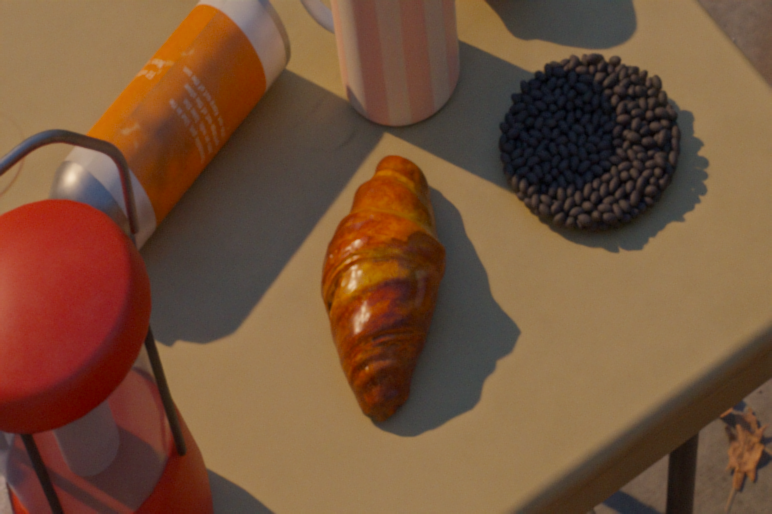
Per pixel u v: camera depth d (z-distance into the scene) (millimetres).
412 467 941
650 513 1727
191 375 991
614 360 964
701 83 1067
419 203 998
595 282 994
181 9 1154
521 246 1015
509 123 1051
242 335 1003
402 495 933
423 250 967
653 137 1038
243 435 965
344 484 940
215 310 1015
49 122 1112
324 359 987
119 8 1161
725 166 1030
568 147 1033
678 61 1079
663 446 975
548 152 1033
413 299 961
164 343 1006
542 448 939
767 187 1018
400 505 929
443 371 973
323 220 1042
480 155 1056
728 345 961
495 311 991
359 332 950
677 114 1037
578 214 1006
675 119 1038
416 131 1072
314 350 991
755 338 963
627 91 1058
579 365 965
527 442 942
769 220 1004
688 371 955
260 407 974
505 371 968
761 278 983
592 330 977
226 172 1072
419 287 965
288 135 1082
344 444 954
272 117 1092
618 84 1056
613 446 938
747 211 1010
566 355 970
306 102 1096
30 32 1159
